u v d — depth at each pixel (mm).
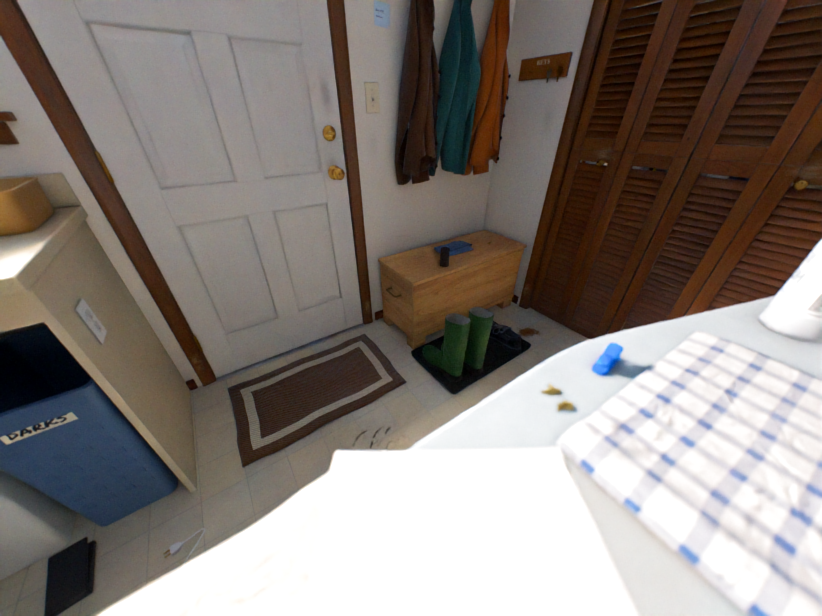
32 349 990
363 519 229
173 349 1370
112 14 864
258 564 206
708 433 284
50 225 813
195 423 1338
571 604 190
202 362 1463
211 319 1403
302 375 1567
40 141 895
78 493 897
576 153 1518
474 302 1856
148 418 924
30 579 898
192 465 1142
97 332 803
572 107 1445
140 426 875
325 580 200
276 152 1243
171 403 1169
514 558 210
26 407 715
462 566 206
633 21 1205
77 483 881
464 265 1625
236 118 1120
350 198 1509
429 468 263
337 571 204
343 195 1483
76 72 874
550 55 1453
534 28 1488
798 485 245
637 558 210
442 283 1604
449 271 1571
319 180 1387
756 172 1058
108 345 849
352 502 238
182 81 1001
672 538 212
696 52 1092
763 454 267
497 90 1503
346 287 1746
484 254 1747
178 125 1044
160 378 1153
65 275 767
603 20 1261
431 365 1604
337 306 1772
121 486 964
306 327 1719
